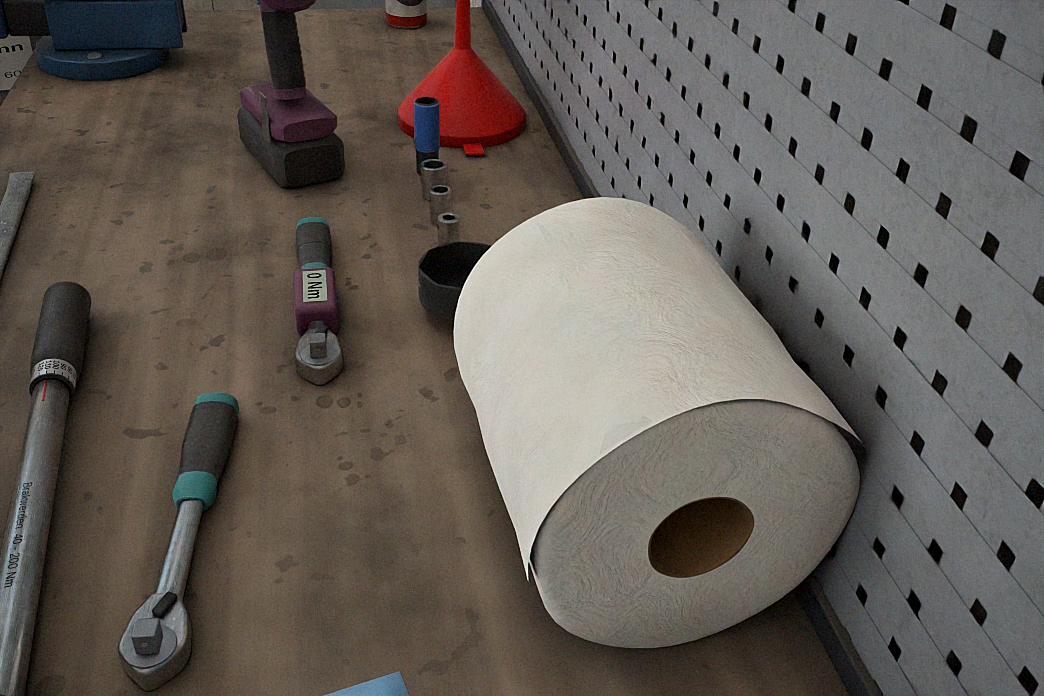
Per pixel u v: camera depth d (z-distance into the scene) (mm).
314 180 1065
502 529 666
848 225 543
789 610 621
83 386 770
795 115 594
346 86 1315
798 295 609
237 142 1154
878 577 539
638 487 504
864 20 512
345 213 1023
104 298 873
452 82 1169
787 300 623
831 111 598
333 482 696
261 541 647
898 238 496
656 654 588
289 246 962
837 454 526
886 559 531
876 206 514
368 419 754
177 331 837
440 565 637
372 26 1525
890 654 533
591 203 649
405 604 610
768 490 530
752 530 546
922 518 494
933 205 466
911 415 496
